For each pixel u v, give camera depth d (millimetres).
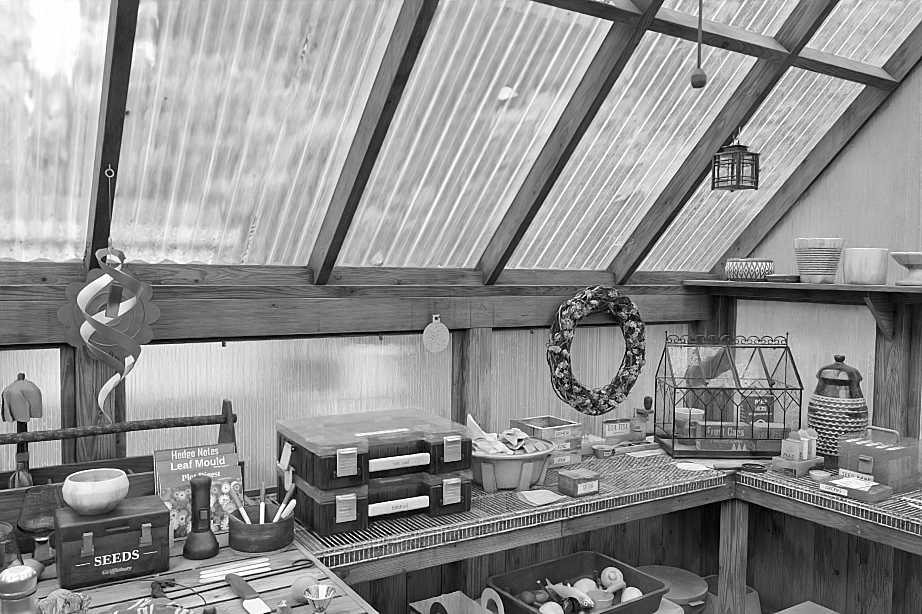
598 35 2079
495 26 1931
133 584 1556
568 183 2497
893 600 2596
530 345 2788
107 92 1575
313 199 2126
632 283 2969
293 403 2314
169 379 2117
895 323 2566
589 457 2686
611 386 2850
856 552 2785
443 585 2661
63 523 1521
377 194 2219
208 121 1815
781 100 2577
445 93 2032
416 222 2362
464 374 2601
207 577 1591
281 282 2216
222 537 1832
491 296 2603
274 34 1715
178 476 1855
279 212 2112
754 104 2393
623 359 2919
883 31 2506
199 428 2168
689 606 2701
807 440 2539
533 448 2314
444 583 2663
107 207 1780
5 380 1907
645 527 3186
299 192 2104
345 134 2013
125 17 1468
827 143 2816
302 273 2249
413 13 1722
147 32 1604
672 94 2364
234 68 1746
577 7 1852
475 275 2576
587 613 2463
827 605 2885
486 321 2595
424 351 2550
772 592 3086
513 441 2325
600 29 2067
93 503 1544
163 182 1898
